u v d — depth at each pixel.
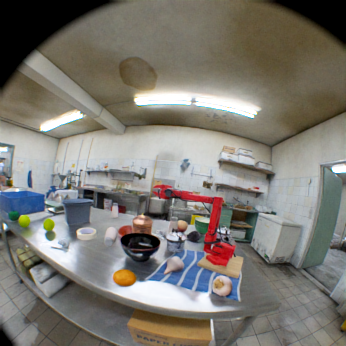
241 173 3.241
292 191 2.241
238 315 0.239
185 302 0.260
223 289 0.280
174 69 1.014
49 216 0.494
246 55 0.614
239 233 3.014
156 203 2.859
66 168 3.152
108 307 0.585
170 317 0.471
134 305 0.234
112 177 3.246
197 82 1.289
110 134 3.034
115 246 0.464
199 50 0.661
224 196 3.331
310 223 1.624
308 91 0.735
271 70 0.709
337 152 0.979
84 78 0.793
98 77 0.887
